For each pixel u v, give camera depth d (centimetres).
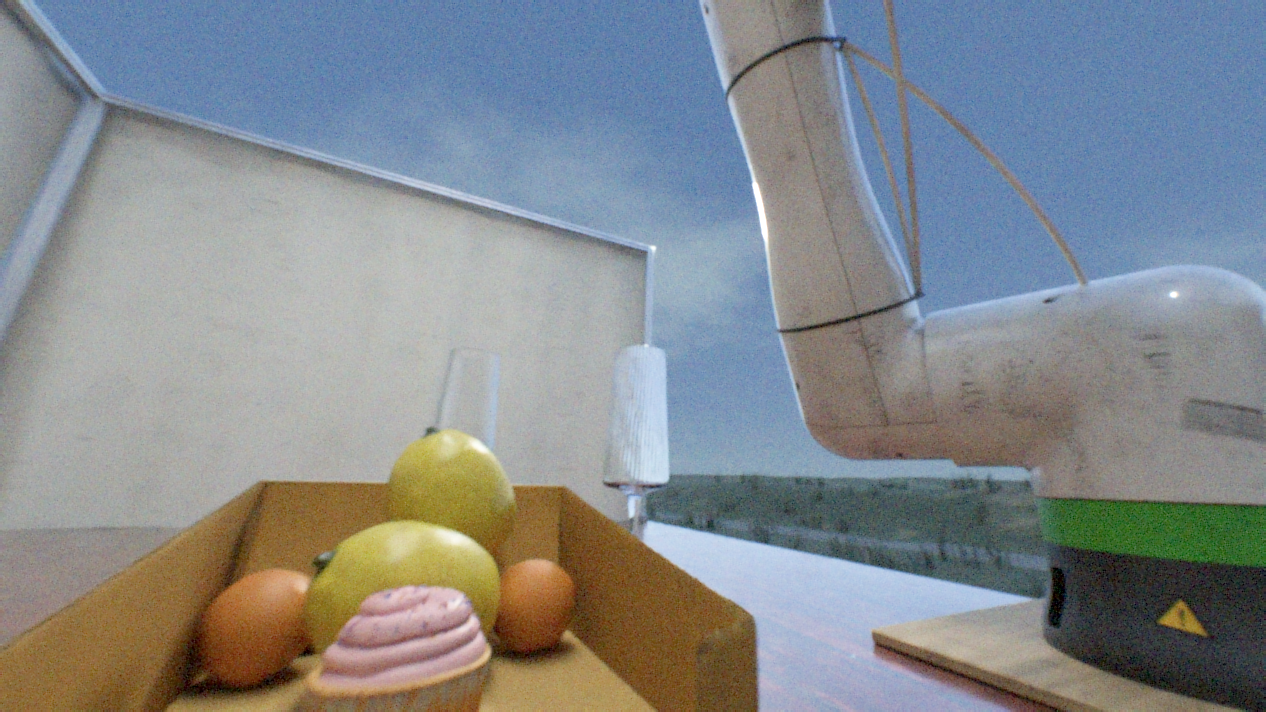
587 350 133.5
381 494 31.1
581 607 29.9
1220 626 22.9
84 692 13.6
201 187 99.7
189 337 92.8
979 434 33.1
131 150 94.9
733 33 38.5
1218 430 24.7
